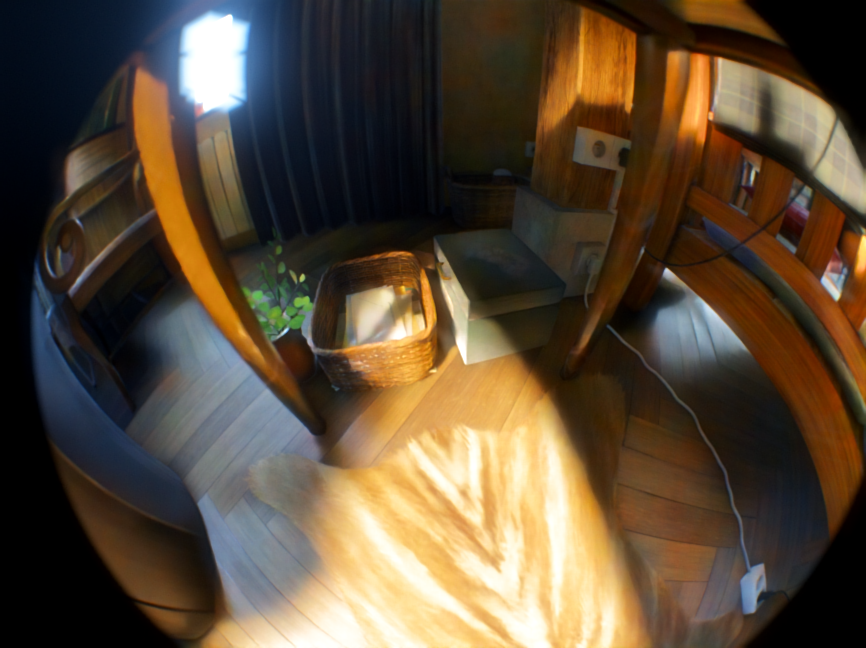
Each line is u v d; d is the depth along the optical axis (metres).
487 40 0.695
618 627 0.149
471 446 0.412
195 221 0.139
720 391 0.465
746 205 0.531
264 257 0.929
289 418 0.434
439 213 1.111
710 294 0.434
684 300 0.754
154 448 0.287
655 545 0.253
